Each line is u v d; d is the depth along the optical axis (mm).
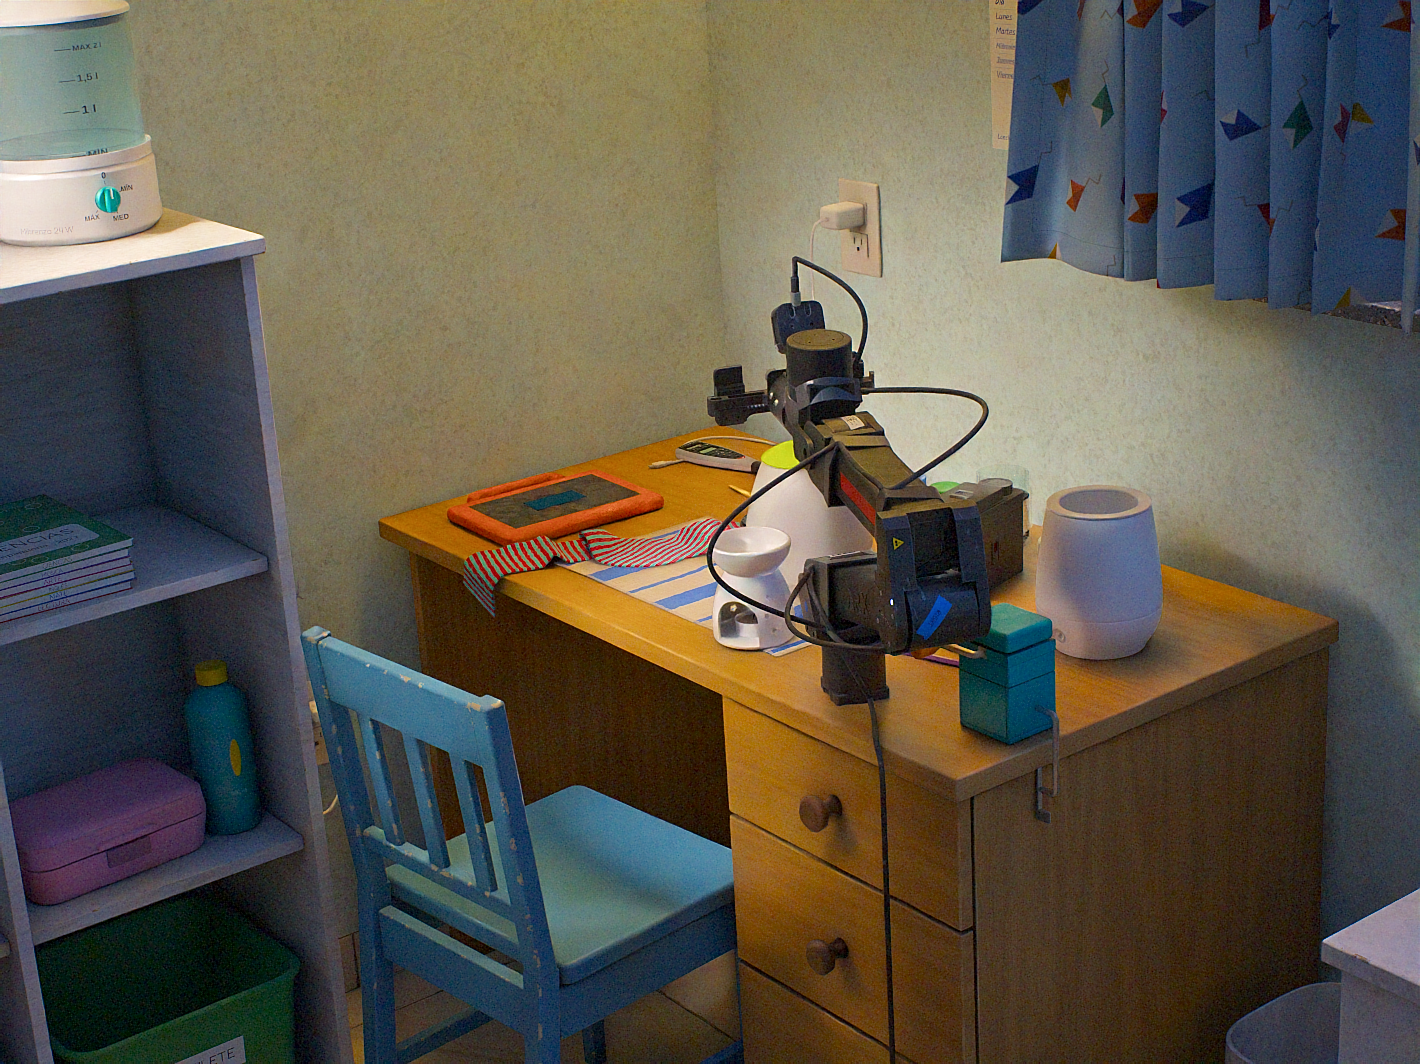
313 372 2734
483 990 2361
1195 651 2281
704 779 3207
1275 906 2404
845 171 2819
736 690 2283
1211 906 2335
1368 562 2323
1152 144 2225
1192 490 2490
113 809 2442
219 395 2416
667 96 2954
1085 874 2200
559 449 2979
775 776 2289
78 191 2270
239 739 2508
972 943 2124
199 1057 2509
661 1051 2796
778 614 2134
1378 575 2316
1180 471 2497
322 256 2705
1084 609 2243
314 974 2600
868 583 2047
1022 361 2652
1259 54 2107
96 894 2423
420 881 2475
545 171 2867
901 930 2183
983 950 2134
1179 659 2264
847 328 2890
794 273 2228
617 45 2889
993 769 2067
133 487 2604
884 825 2121
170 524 2536
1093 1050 2271
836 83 2792
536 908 2246
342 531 2809
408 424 2831
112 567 2331
